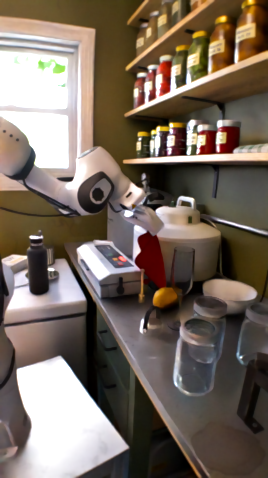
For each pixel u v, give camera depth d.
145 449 0.806
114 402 0.908
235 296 0.891
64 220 1.538
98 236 1.636
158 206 1.246
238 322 0.788
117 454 0.567
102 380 0.891
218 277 1.129
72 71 1.452
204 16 0.847
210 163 1.039
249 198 0.997
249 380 0.440
